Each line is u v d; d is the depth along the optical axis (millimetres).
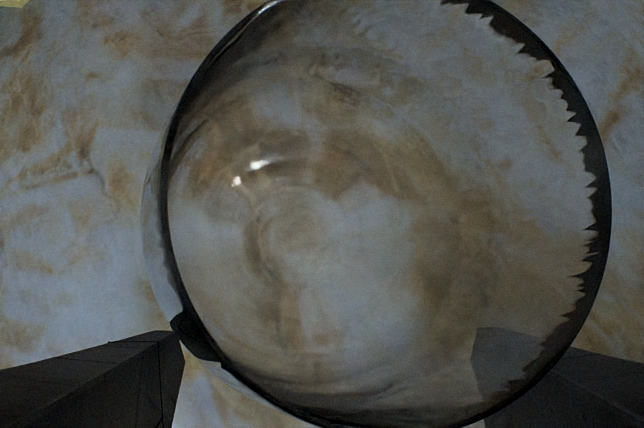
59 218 329
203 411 258
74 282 303
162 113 373
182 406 260
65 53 425
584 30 402
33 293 300
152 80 393
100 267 307
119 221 325
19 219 331
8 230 327
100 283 302
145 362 97
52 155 360
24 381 67
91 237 320
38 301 297
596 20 410
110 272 305
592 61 380
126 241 316
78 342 281
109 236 319
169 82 391
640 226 299
